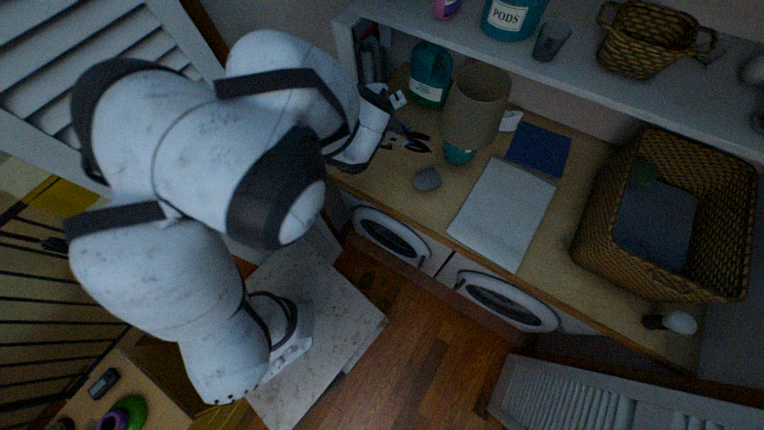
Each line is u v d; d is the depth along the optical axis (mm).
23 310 1855
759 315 648
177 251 216
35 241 988
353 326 741
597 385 822
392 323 1602
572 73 601
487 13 630
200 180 194
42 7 318
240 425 1419
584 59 618
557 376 1021
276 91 238
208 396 365
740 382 616
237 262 1776
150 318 236
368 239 1818
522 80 997
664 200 814
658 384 722
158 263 206
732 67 596
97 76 201
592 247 721
